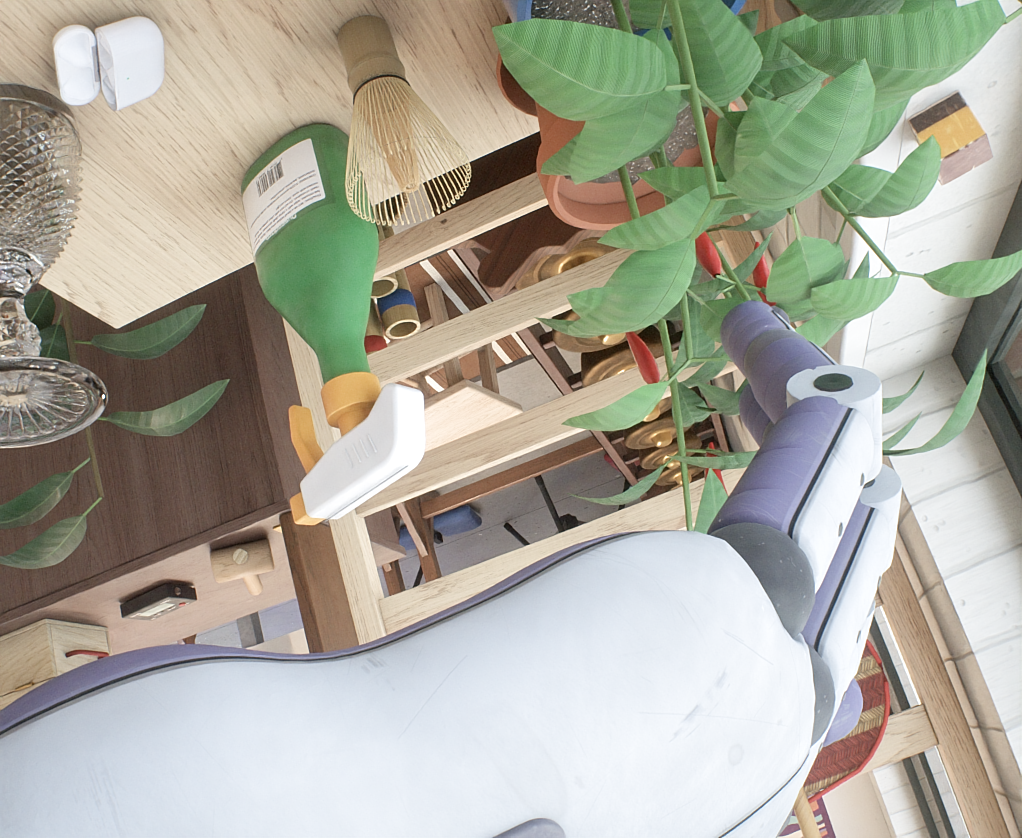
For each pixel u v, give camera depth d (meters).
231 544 1.365
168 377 1.442
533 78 0.209
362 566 1.115
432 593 1.089
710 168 0.229
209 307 1.459
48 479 1.170
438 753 0.095
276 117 0.537
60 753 0.084
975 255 0.677
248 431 1.368
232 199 0.591
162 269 0.633
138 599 1.445
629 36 0.203
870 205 0.309
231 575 1.345
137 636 1.673
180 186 0.563
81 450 1.451
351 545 1.127
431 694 0.098
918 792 2.789
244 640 4.098
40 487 1.163
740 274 0.458
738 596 0.114
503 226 1.300
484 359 2.567
